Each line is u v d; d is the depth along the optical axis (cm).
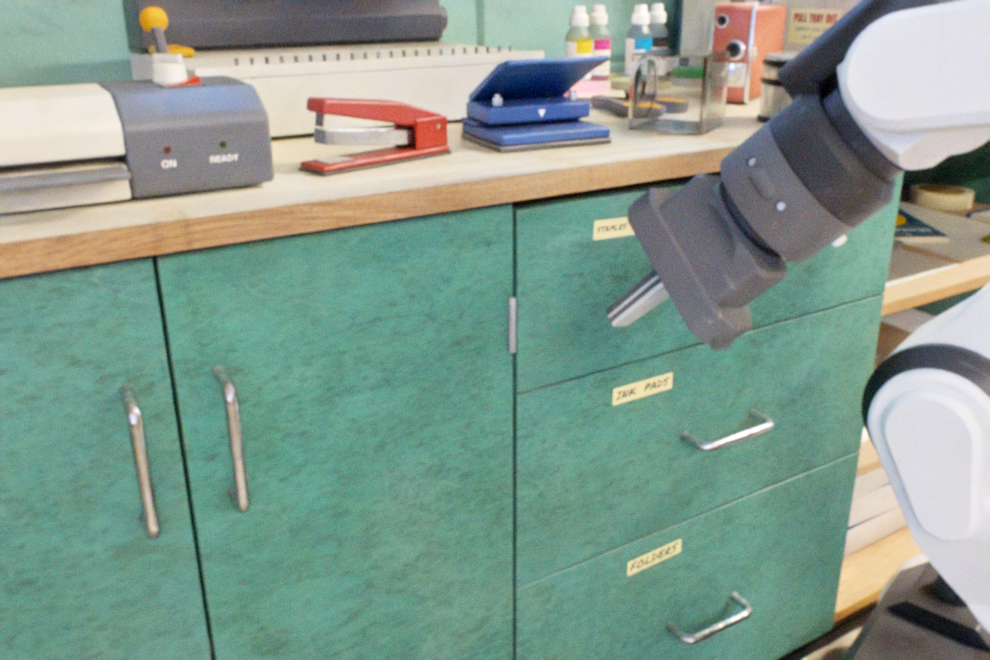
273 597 70.9
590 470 85.7
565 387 80.8
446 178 67.7
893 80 47.2
